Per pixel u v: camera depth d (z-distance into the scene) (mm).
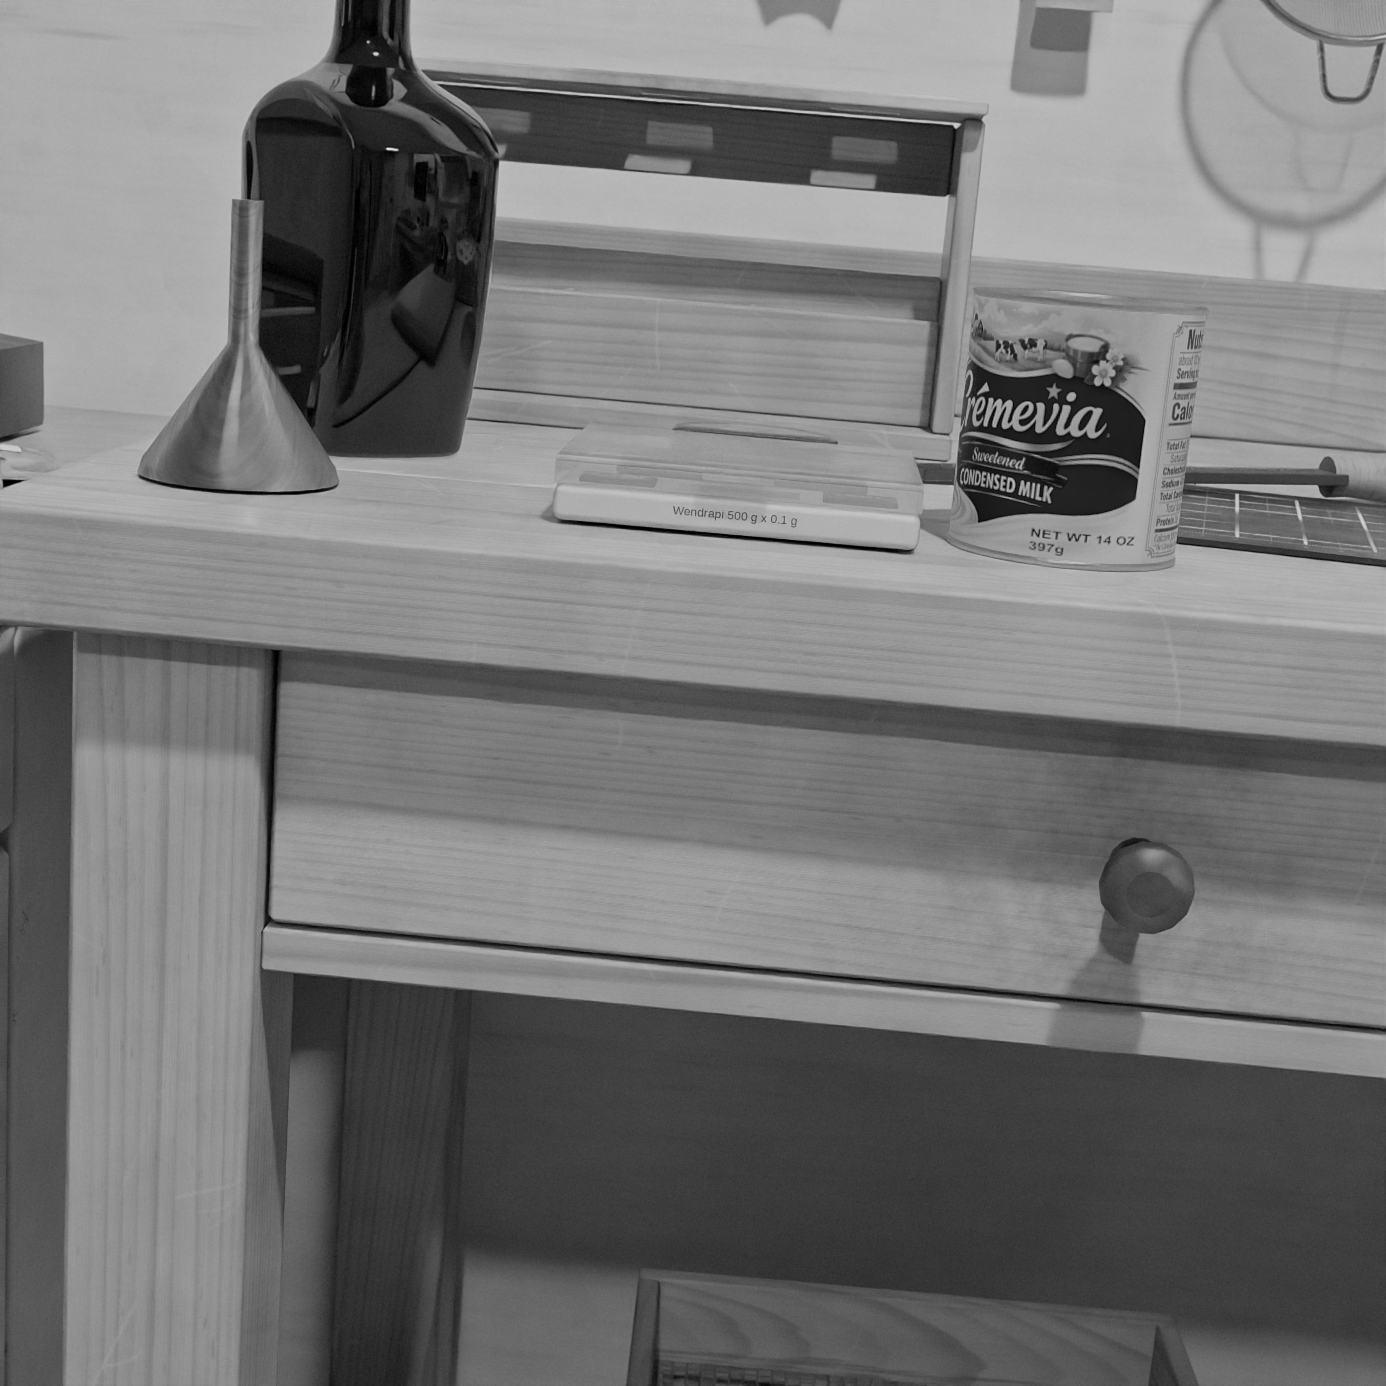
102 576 694
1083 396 722
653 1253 1404
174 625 697
